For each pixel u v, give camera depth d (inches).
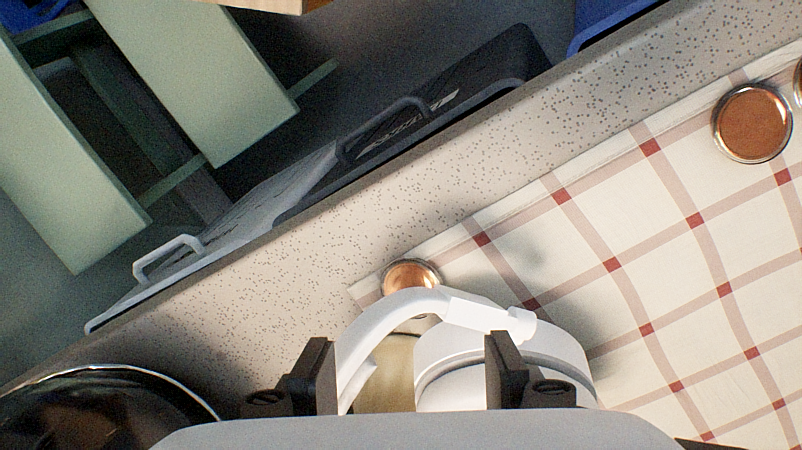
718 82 10.27
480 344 11.17
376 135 36.76
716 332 12.38
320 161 43.28
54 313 37.76
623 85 10.72
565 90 10.96
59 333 37.43
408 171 12.29
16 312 35.49
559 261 12.36
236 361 15.57
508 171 11.85
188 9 39.07
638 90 10.70
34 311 36.60
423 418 4.58
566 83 10.92
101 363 16.71
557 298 12.70
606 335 12.94
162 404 14.25
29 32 35.72
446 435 4.15
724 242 11.52
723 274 11.80
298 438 4.25
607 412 4.61
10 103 33.19
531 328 10.74
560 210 11.88
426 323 13.71
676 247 11.76
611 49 10.62
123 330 15.95
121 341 16.14
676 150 10.92
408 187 12.43
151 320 15.56
